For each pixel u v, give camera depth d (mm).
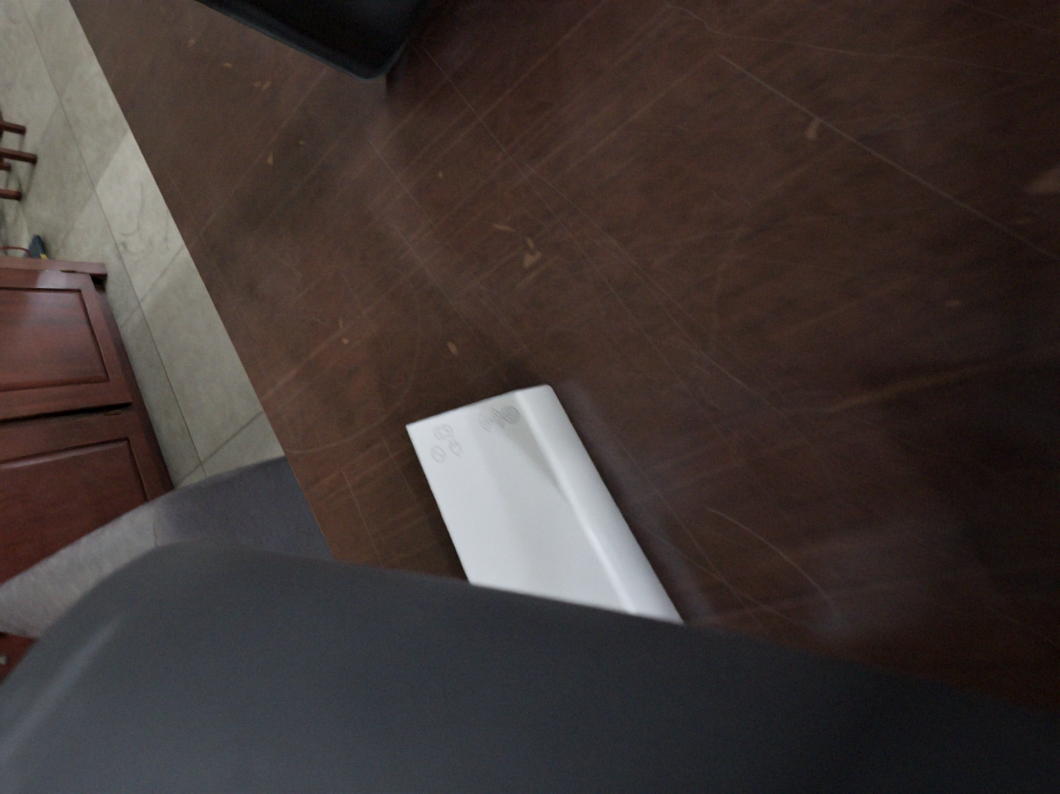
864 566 125
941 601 119
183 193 313
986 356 116
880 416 124
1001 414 115
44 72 2727
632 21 159
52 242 2533
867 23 129
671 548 146
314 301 237
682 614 144
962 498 117
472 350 185
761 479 135
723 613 139
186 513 594
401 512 201
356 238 222
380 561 206
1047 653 112
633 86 157
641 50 157
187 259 1758
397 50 212
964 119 120
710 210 144
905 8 126
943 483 119
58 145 2551
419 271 201
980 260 117
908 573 121
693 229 146
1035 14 116
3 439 1468
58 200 2514
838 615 127
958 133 120
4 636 1198
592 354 160
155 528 591
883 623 123
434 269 197
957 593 118
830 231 130
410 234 205
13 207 2928
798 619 131
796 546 131
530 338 172
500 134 183
